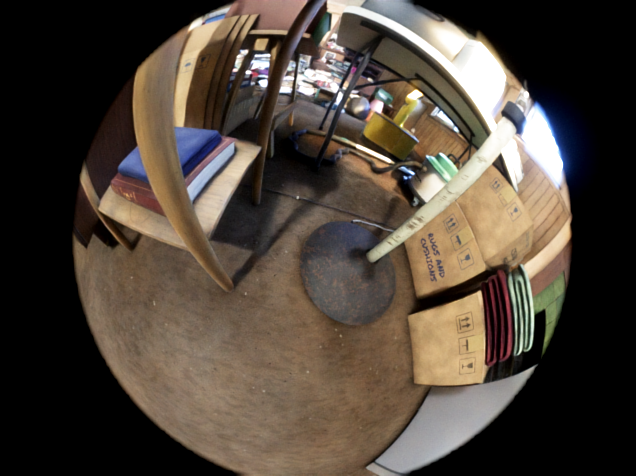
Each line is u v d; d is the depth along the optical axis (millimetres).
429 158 725
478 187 336
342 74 1758
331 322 373
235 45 145
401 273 551
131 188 103
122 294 143
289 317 345
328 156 804
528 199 450
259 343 285
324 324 364
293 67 1619
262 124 260
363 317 381
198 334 234
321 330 353
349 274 413
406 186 1019
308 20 66
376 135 1076
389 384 306
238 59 1169
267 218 465
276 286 374
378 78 1959
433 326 351
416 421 185
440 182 689
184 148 149
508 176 433
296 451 107
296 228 485
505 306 163
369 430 190
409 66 346
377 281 437
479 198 334
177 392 107
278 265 404
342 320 369
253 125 757
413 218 271
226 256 360
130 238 225
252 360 257
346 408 239
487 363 127
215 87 249
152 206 127
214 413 124
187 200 93
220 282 244
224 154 227
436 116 1722
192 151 153
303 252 433
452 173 637
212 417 111
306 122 1025
